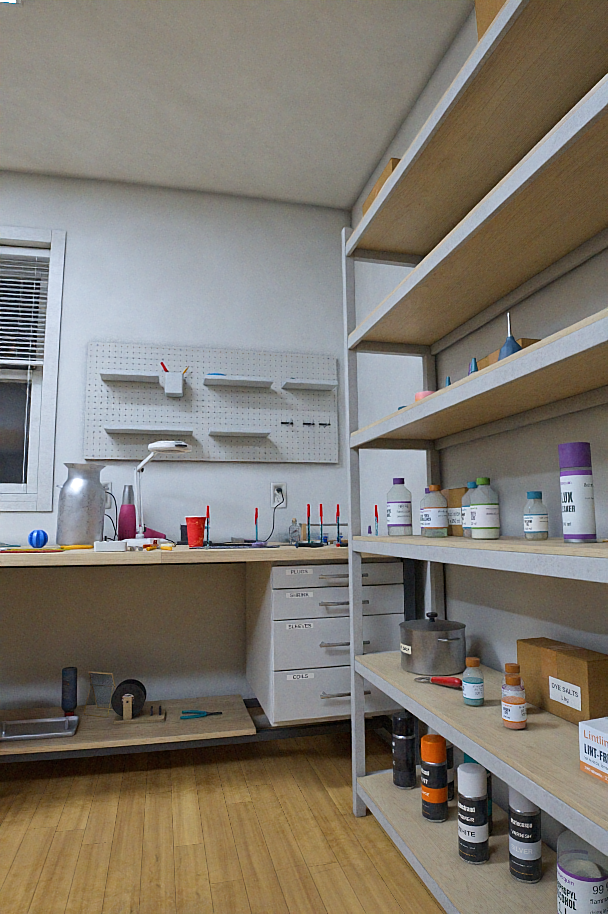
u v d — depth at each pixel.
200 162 2.387
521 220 1.077
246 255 2.621
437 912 1.191
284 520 2.515
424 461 1.946
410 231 1.732
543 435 1.327
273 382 2.555
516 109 1.199
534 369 0.872
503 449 1.487
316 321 2.667
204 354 2.492
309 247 2.705
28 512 2.257
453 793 1.483
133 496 2.286
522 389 1.135
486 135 1.286
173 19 1.670
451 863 1.187
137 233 2.505
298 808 1.677
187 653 2.345
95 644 2.260
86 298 2.416
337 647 1.818
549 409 1.269
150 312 2.478
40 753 1.767
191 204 2.584
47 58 1.798
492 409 1.337
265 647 1.891
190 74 1.895
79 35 1.713
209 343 2.527
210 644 2.372
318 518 2.555
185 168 2.426
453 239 1.128
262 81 1.935
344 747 2.149
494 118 1.228
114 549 1.689
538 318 1.349
